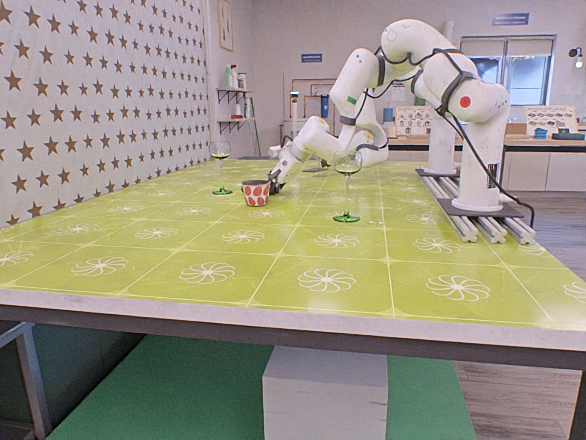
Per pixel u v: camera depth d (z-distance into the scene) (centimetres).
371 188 151.8
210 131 238.4
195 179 174.7
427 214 114.2
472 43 542.2
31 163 112.1
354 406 100.1
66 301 66.9
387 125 521.8
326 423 102.7
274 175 132.9
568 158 496.9
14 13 104.6
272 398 103.5
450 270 74.8
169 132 190.0
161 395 131.5
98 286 69.2
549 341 55.0
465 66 98.1
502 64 544.5
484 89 91.5
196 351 155.6
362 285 68.9
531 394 163.4
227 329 64.2
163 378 139.9
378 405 98.9
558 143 334.2
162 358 151.3
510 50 536.8
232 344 160.2
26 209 111.0
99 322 68.1
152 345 159.7
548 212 447.0
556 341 54.9
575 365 56.3
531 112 380.8
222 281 71.0
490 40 538.2
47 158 117.8
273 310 60.9
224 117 476.4
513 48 535.7
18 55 106.4
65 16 122.4
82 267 77.7
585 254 318.4
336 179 171.5
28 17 109.0
